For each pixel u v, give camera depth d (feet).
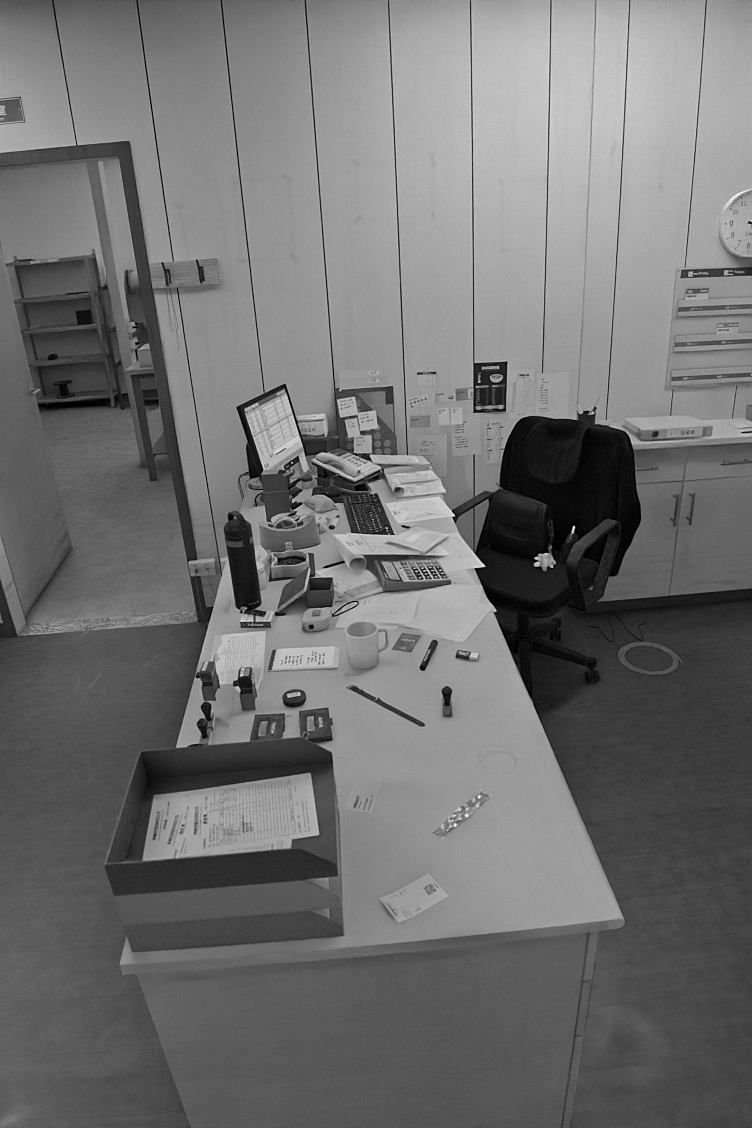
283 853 3.449
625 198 9.515
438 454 10.855
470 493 11.150
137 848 3.755
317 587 7.148
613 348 10.353
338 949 3.676
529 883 3.966
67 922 6.685
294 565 7.483
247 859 3.449
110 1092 5.264
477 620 6.554
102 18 8.282
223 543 11.233
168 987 3.827
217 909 3.578
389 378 10.270
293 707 5.554
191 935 3.648
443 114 8.971
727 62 8.879
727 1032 5.403
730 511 10.578
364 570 7.562
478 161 9.226
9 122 8.663
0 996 6.006
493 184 9.353
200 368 10.106
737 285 10.052
